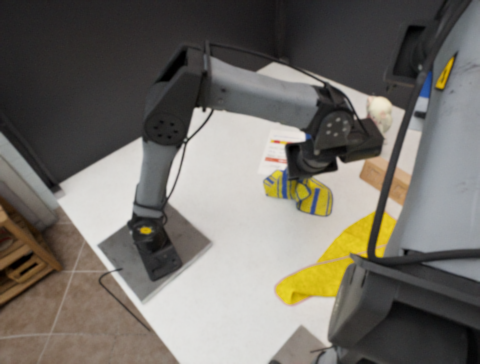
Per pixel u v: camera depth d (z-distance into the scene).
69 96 0.761
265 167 0.874
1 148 2.264
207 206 0.792
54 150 0.809
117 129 0.915
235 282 0.652
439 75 0.196
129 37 0.790
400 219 0.180
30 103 0.706
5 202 1.453
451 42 0.190
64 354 1.302
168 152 0.455
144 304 0.631
